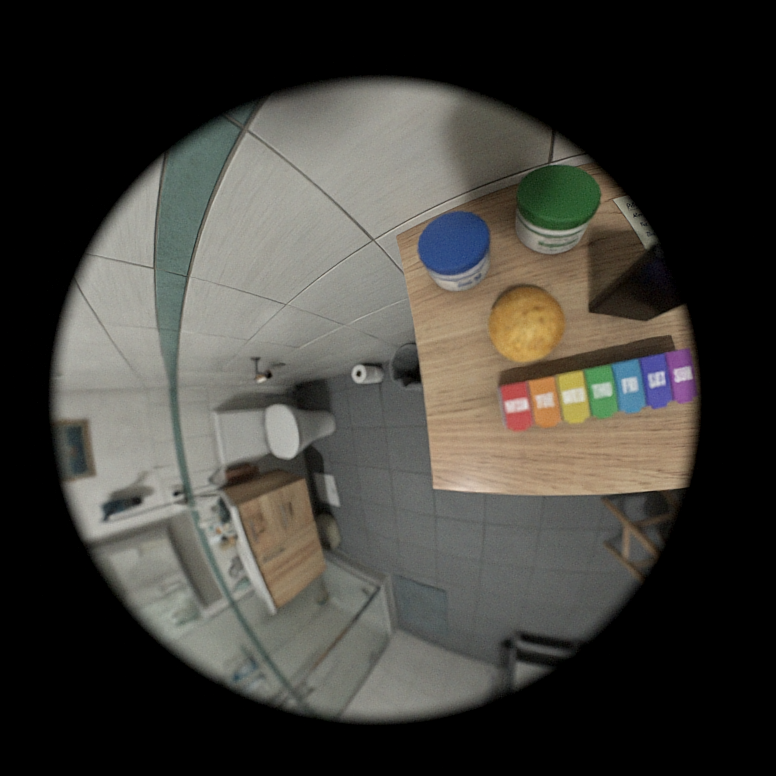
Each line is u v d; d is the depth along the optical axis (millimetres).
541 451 151
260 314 391
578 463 130
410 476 1113
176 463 877
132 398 705
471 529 895
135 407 717
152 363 472
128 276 150
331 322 512
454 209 175
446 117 75
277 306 375
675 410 72
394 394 1147
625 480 100
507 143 87
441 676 729
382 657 957
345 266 288
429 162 120
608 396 99
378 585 1147
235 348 557
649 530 362
